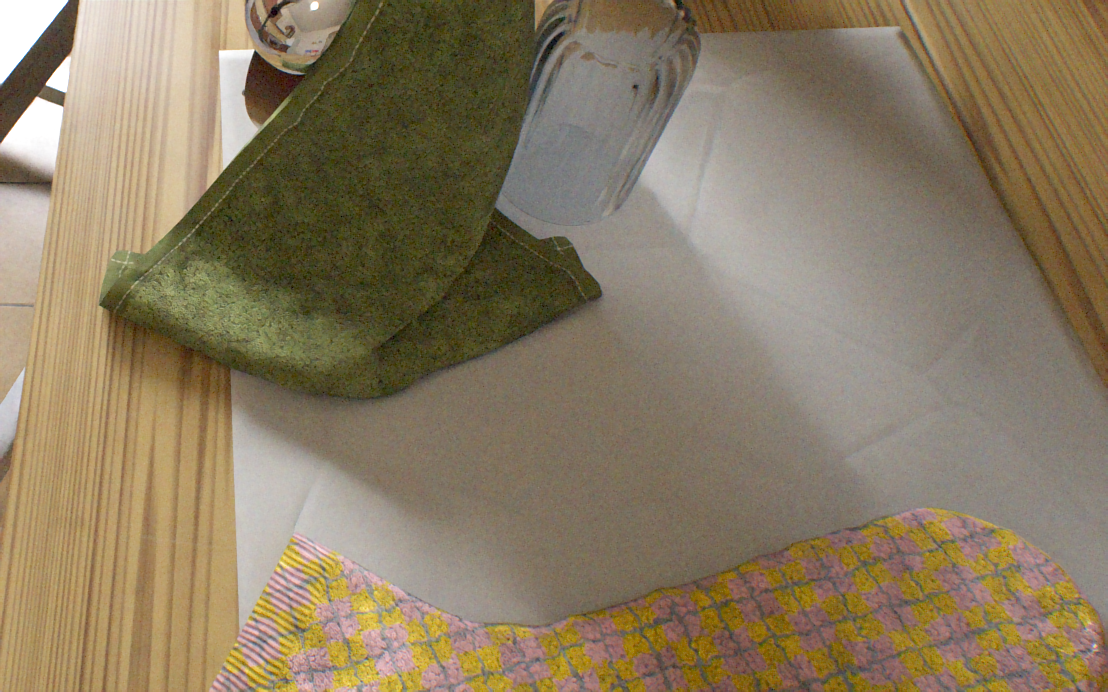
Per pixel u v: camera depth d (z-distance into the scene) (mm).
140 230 471
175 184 485
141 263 440
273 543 386
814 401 409
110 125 508
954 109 495
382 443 407
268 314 423
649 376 418
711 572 373
